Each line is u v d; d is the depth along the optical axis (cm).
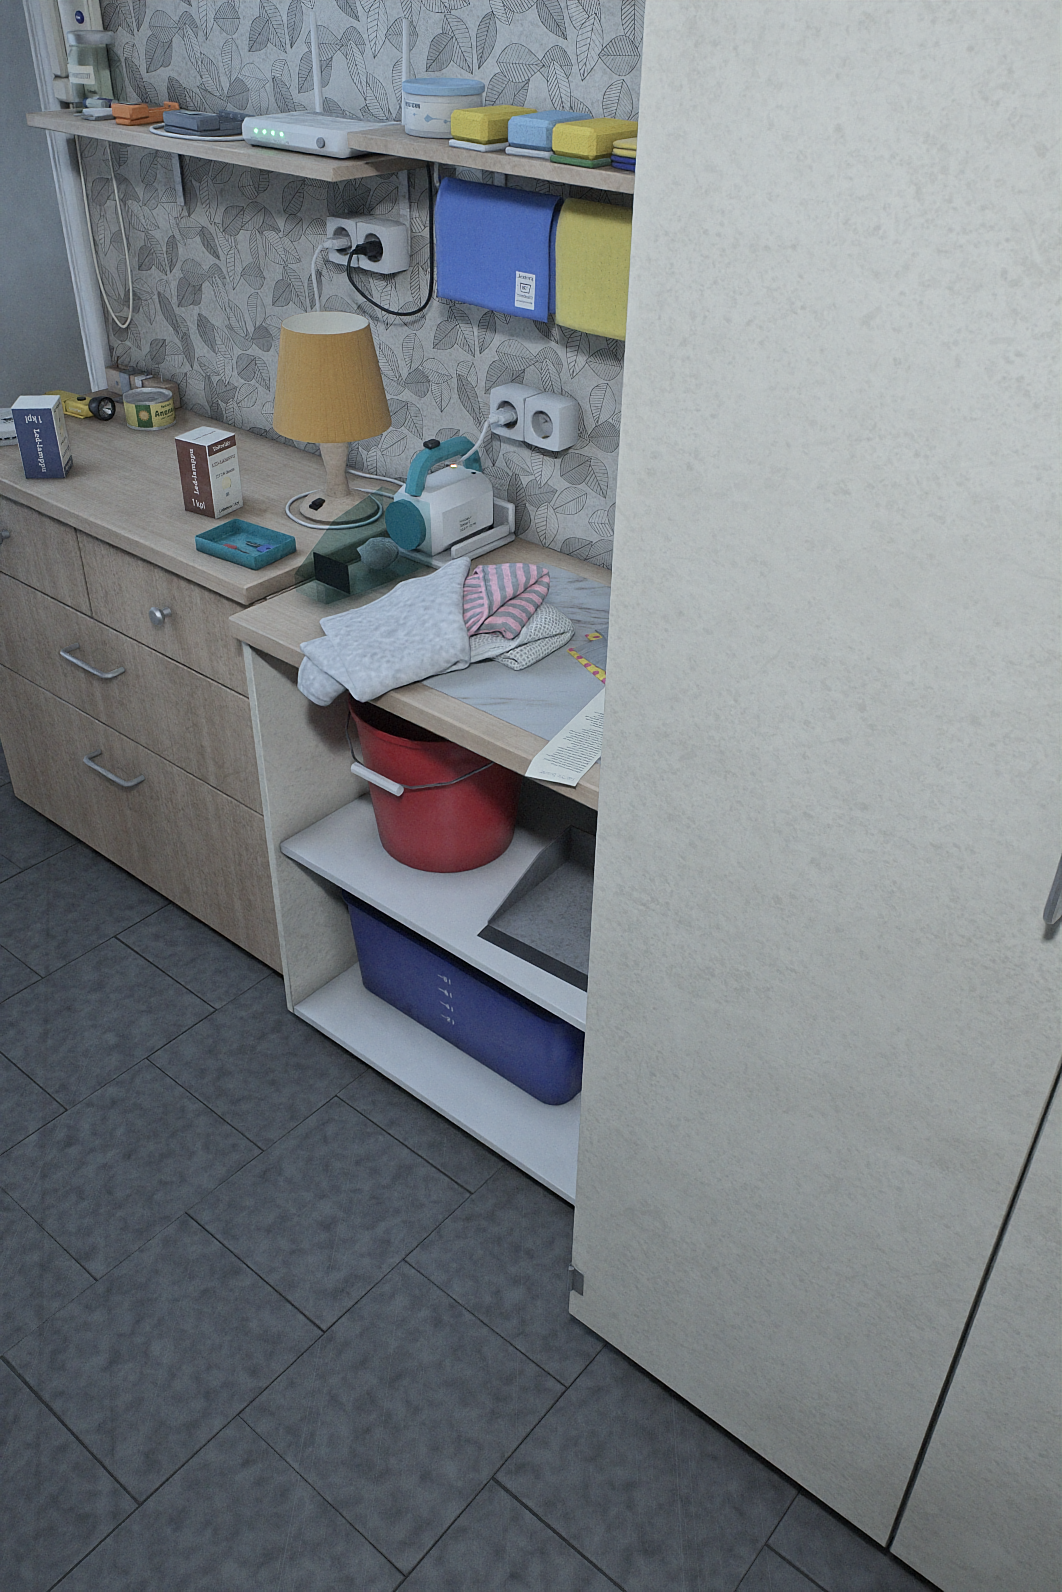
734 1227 136.1
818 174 81.9
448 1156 198.3
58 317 353.6
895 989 107.3
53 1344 171.2
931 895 100.8
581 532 187.6
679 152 87.4
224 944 237.9
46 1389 166.0
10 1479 156.6
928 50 74.7
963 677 90.7
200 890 228.5
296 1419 163.4
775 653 100.4
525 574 163.4
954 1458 129.1
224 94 195.7
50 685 231.7
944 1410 126.9
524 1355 171.3
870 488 89.1
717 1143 131.8
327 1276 180.5
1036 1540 126.4
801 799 105.0
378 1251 184.1
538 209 156.9
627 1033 133.6
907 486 87.2
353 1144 200.0
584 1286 161.8
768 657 101.0
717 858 114.1
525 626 162.2
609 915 127.2
